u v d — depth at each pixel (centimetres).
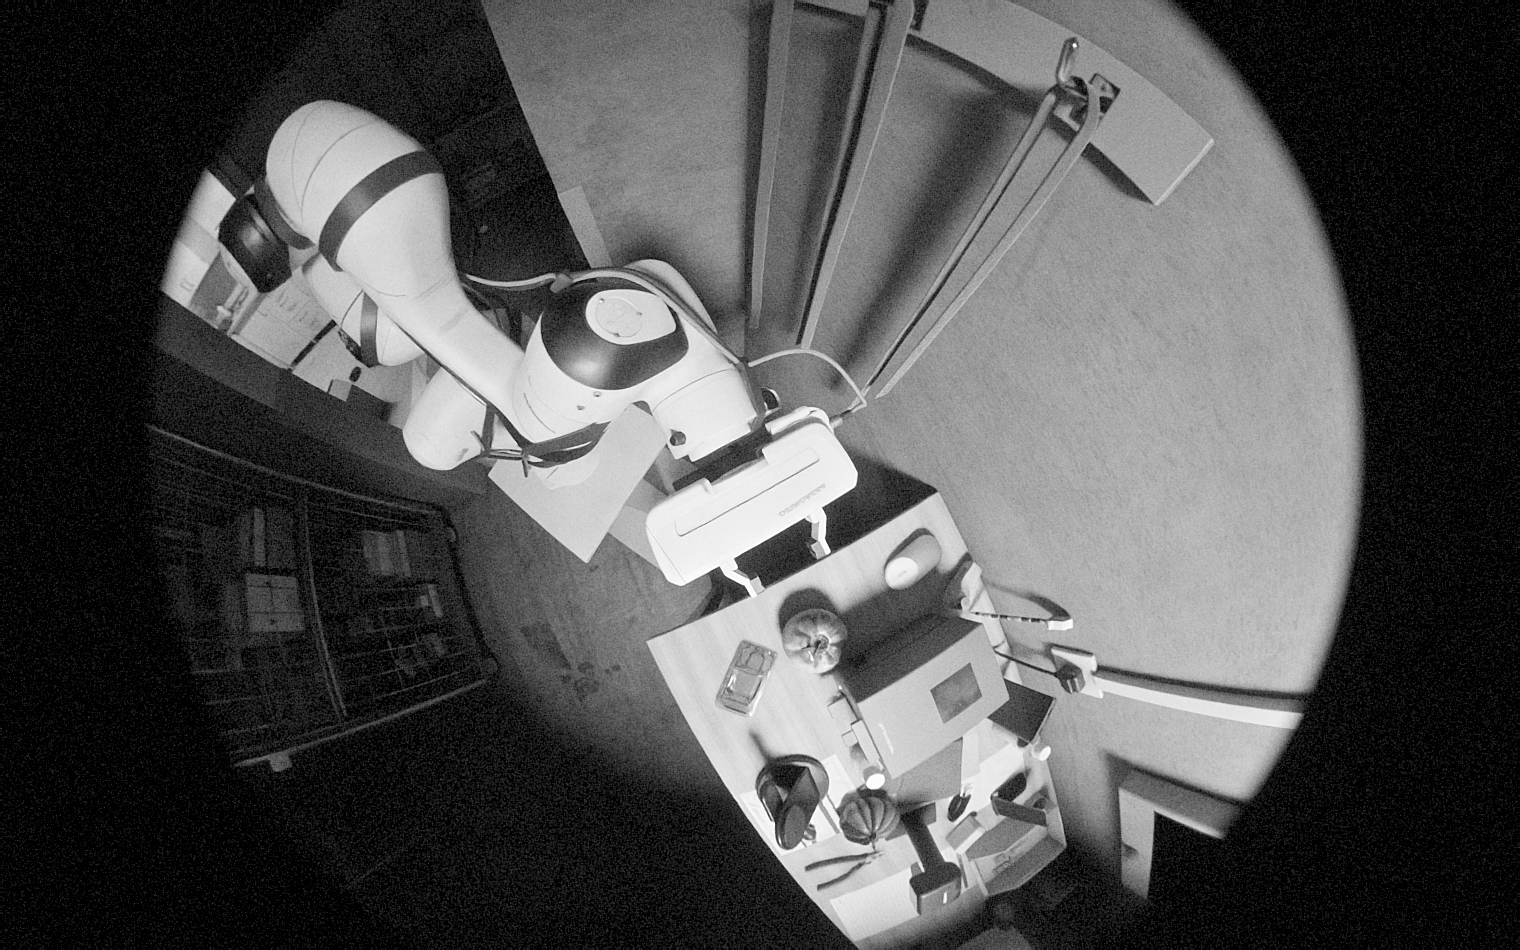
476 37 97.4
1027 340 28.9
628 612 130.3
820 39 27.5
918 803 38.1
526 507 66.7
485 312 35.9
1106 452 23.8
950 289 36.0
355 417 70.5
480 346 24.1
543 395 21.4
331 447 61.9
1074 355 24.2
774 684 45.9
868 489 85.5
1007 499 40.3
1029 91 13.5
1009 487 39.3
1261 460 8.4
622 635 127.2
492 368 24.8
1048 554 35.1
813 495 30.7
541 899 69.9
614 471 69.8
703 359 27.8
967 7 11.5
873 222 42.2
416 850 63.7
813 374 88.4
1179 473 16.2
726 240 86.0
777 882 87.8
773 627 48.6
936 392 47.1
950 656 34.4
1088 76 8.8
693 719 43.7
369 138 8.8
